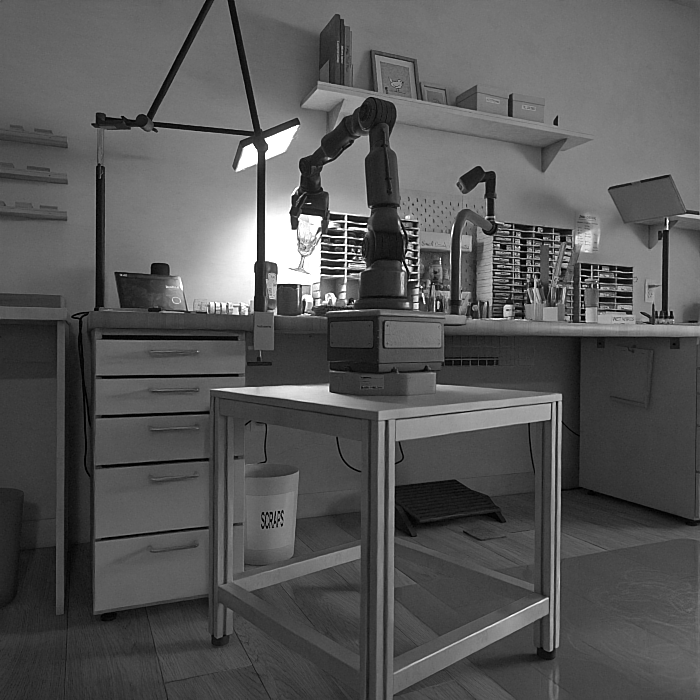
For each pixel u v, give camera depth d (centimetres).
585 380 279.6
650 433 247.7
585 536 219.5
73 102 206.5
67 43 205.5
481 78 271.7
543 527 134.0
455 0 265.9
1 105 198.1
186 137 221.3
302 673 127.6
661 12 315.3
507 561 193.8
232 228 228.3
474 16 269.9
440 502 234.7
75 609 157.0
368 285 132.8
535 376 285.3
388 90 249.1
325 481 244.1
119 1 211.9
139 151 215.0
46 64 203.1
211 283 225.4
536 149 284.2
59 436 153.3
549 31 286.5
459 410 111.4
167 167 218.8
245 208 230.2
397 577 180.0
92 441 168.1
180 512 153.4
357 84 247.9
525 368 283.0
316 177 164.4
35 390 202.8
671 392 238.9
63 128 205.3
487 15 272.6
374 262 133.0
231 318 156.2
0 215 198.3
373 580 98.9
